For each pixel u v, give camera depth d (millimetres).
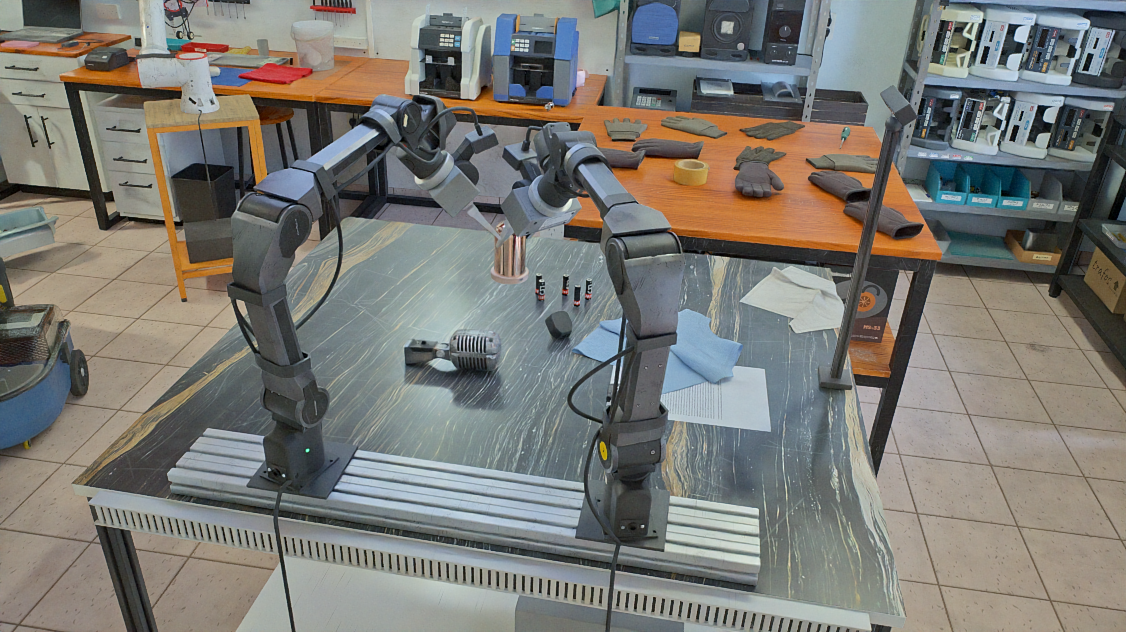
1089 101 3730
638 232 1076
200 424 1496
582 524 1246
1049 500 2776
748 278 2069
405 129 1288
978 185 4196
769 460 1464
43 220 4085
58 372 2860
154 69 3364
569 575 1225
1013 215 3980
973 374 3426
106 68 3995
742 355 1759
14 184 4817
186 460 1348
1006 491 2808
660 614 1221
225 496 1321
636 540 1221
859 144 2973
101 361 3288
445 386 1624
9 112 4409
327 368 1663
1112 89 3668
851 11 3987
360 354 1711
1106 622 2343
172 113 3458
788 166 2746
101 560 2411
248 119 3467
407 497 1292
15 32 4464
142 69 3353
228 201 4316
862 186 2510
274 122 4229
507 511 1273
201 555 2441
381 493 1298
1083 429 3125
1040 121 3885
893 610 1186
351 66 4259
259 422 1506
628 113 3205
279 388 1244
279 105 3848
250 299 1139
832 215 2397
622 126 2992
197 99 3453
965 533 2629
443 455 1445
